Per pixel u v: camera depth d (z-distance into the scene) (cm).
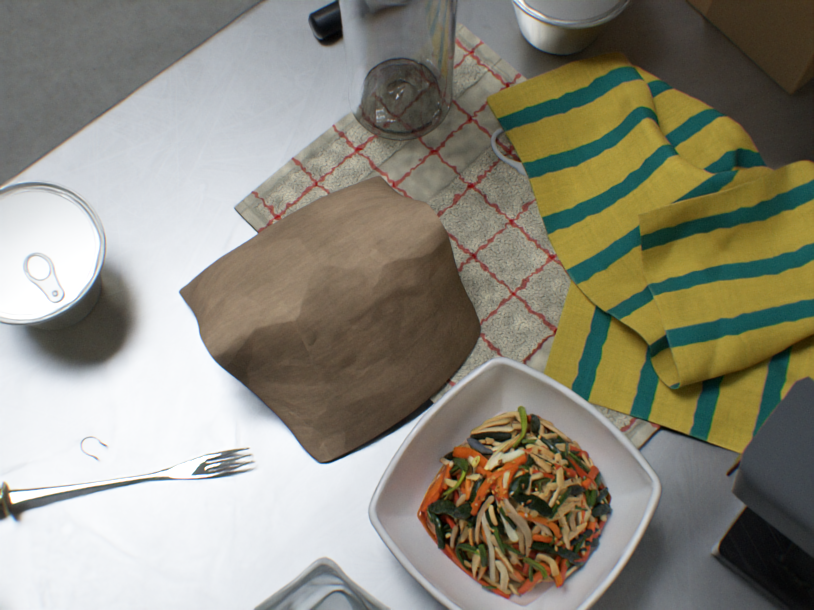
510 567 66.0
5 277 69.4
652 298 73.5
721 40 80.8
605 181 76.3
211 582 69.2
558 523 65.6
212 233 76.4
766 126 78.7
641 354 73.0
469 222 76.0
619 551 65.8
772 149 78.1
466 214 76.2
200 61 80.5
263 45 80.9
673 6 81.7
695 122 77.1
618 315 72.6
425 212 68.0
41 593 69.1
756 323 71.9
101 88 182.1
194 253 75.9
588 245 75.1
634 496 67.5
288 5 81.9
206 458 71.3
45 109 181.0
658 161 73.8
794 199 74.3
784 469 56.0
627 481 67.8
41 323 70.9
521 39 80.9
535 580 66.6
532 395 69.2
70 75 182.9
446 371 72.1
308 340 67.6
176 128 78.9
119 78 182.7
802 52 75.4
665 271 74.2
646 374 72.6
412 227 67.8
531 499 63.4
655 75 80.0
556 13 75.0
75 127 180.0
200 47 80.9
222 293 69.1
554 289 74.5
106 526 70.3
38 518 70.5
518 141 76.7
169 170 77.9
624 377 72.5
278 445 71.8
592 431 68.1
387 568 69.4
